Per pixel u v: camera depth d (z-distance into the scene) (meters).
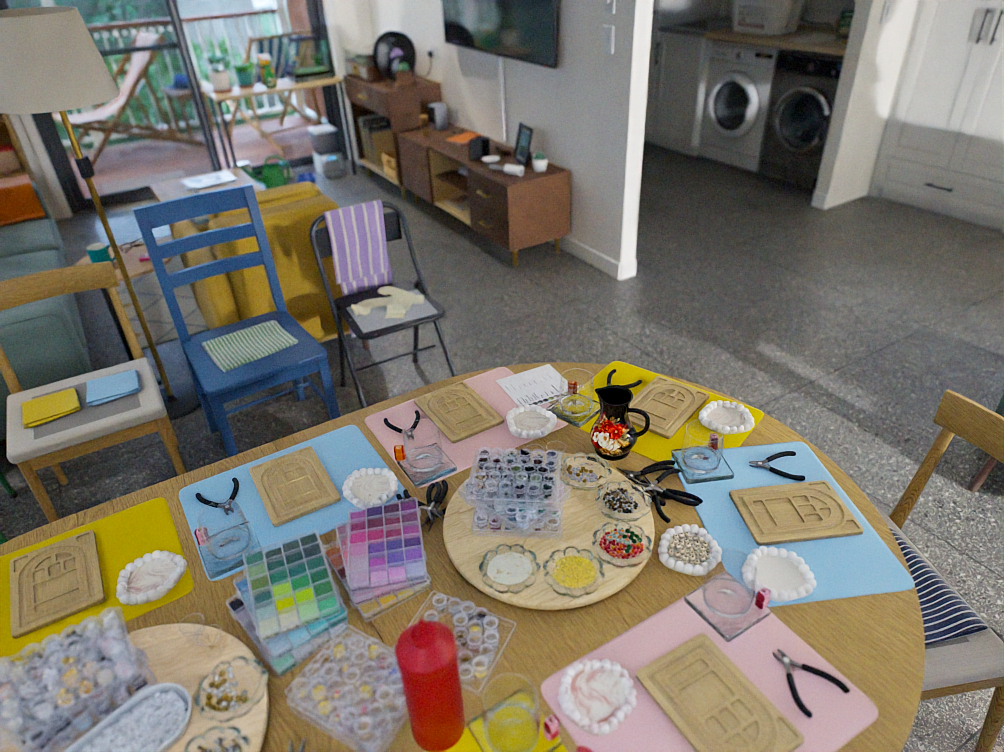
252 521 1.404
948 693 1.444
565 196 4.020
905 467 2.539
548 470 1.317
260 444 2.825
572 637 1.148
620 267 3.872
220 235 2.581
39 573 1.311
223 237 2.589
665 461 1.478
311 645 1.154
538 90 4.004
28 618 1.224
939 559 2.191
